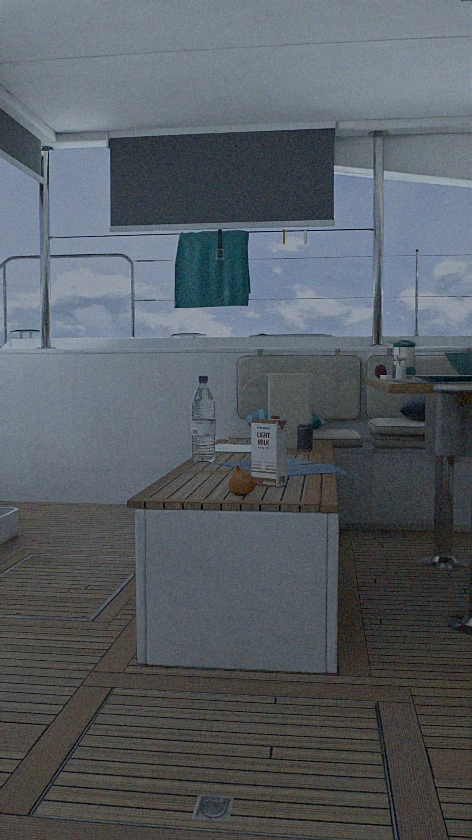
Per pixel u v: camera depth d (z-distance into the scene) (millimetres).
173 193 4148
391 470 3559
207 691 1802
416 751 1509
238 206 4107
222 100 3697
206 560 1921
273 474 2145
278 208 4080
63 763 1467
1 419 4382
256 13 2775
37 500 4387
